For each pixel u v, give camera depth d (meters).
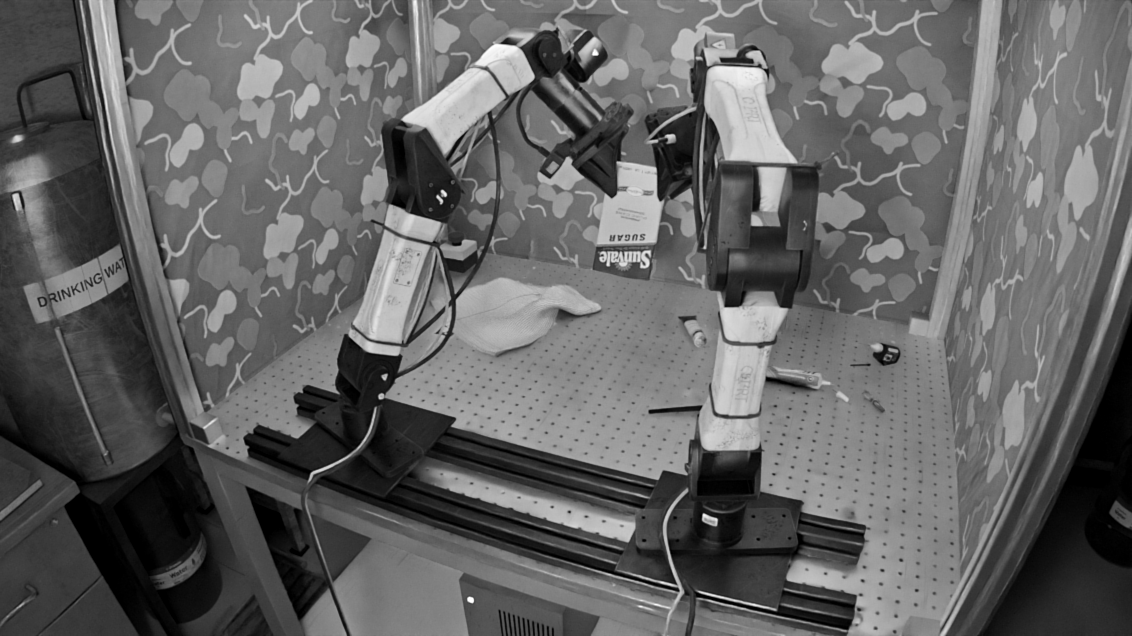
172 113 0.968
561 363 1.293
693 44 1.322
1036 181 0.778
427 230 0.934
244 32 1.065
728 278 0.638
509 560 0.878
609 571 0.840
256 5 1.072
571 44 0.993
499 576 0.919
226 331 1.171
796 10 1.214
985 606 0.631
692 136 0.875
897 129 1.238
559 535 0.872
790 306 0.653
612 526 0.931
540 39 0.938
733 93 0.699
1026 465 0.555
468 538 0.909
